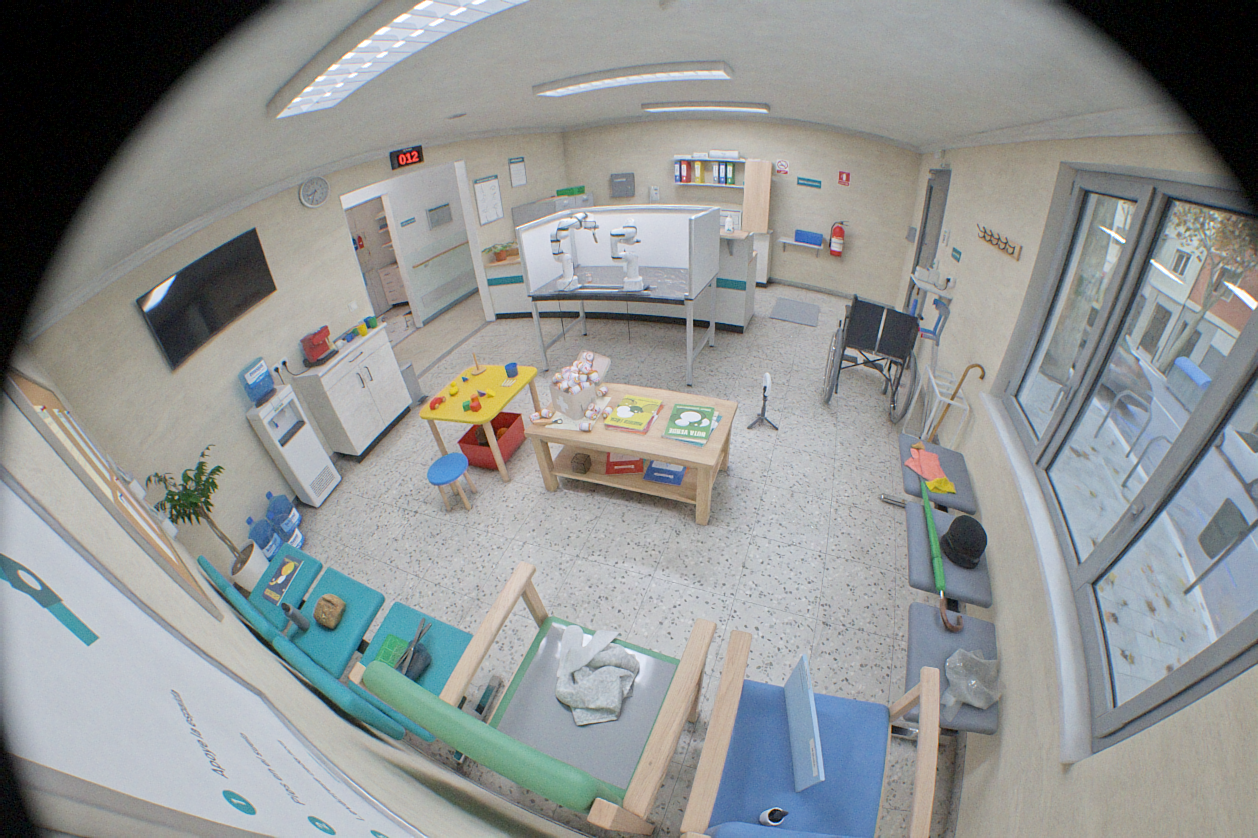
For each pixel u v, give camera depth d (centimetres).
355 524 238.9
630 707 118.9
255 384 166.7
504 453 258.3
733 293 339.3
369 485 261.5
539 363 345.6
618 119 325.7
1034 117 58.9
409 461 273.5
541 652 129.4
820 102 175.2
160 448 118.3
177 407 123.2
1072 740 76.2
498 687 175.2
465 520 235.5
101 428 71.0
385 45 34.2
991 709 117.9
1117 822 46.0
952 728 118.7
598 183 417.4
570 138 359.8
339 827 18.9
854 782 102.5
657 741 92.7
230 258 112.0
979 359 194.3
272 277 151.9
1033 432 146.3
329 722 64.6
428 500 247.5
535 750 59.9
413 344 417.8
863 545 218.2
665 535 224.5
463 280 484.2
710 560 214.6
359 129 102.4
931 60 54.0
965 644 134.2
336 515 245.6
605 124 336.2
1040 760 90.1
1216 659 33.6
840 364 271.2
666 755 90.8
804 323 392.2
